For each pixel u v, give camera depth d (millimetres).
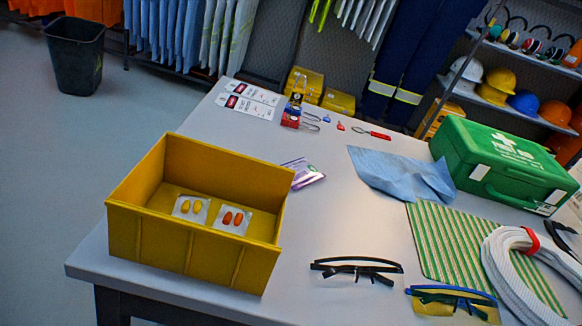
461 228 673
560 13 2411
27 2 2157
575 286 632
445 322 482
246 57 2827
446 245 616
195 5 2136
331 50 2722
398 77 2521
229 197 535
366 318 448
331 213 598
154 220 367
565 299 600
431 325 470
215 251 386
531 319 508
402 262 553
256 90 909
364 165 763
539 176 757
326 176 685
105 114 2002
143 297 450
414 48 2398
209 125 707
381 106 2665
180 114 2243
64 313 1099
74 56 1895
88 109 1992
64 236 1312
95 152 1726
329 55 2747
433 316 484
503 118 2896
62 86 2004
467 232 669
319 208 599
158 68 2462
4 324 1027
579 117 2623
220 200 535
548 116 2567
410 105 2643
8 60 2149
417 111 2911
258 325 419
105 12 2442
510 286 531
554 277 642
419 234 618
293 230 537
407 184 736
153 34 2214
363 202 652
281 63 2825
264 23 2658
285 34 2689
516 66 2645
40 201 1404
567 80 2665
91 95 2114
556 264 646
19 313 1062
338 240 549
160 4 2056
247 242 366
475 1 2188
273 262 386
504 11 2440
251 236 495
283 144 734
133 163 1744
